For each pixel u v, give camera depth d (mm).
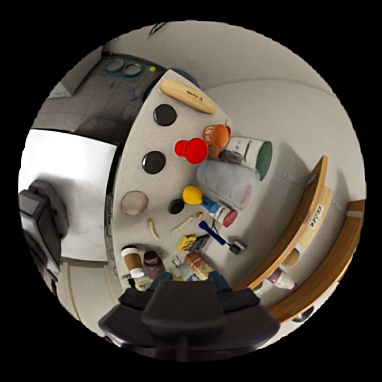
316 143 219
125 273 336
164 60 413
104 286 799
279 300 200
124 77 437
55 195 125
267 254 365
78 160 168
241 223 499
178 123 236
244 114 525
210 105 219
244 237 472
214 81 654
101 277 916
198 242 521
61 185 144
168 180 296
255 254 408
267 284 303
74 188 182
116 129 713
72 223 195
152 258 326
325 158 115
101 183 242
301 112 242
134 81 525
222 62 359
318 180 141
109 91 450
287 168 355
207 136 277
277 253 231
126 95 584
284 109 322
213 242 601
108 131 672
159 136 225
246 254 442
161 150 245
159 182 281
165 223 360
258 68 272
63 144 112
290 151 339
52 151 87
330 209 166
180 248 456
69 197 175
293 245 171
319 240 183
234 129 368
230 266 487
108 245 762
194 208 422
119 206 234
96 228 269
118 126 711
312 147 242
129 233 282
